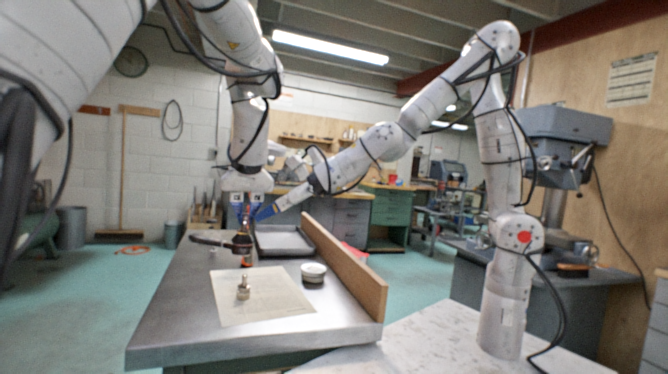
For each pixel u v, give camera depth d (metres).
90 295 2.274
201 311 0.656
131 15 0.208
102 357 1.656
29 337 1.754
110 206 3.380
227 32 0.416
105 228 3.390
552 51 2.196
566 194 1.811
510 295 0.674
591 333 1.722
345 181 0.671
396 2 2.189
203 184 3.669
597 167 1.880
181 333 0.573
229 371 0.659
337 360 0.625
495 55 0.629
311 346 0.632
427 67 3.668
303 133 3.978
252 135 0.589
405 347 0.693
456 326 0.810
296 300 0.748
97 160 3.289
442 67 3.415
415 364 0.637
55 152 3.161
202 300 0.702
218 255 1.001
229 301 0.710
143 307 2.187
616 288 1.750
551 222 1.832
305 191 0.659
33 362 1.571
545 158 1.679
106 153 3.311
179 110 3.457
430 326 0.796
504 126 0.662
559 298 0.606
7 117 0.139
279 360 0.694
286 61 3.815
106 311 2.090
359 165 0.656
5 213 0.137
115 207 3.400
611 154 1.816
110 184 3.355
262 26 3.040
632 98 1.737
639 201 1.679
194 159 3.607
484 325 0.713
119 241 3.450
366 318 0.698
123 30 0.205
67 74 0.172
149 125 3.410
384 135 0.631
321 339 0.638
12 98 0.141
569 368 0.678
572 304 1.635
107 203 3.367
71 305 2.118
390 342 0.707
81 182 3.266
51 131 0.176
